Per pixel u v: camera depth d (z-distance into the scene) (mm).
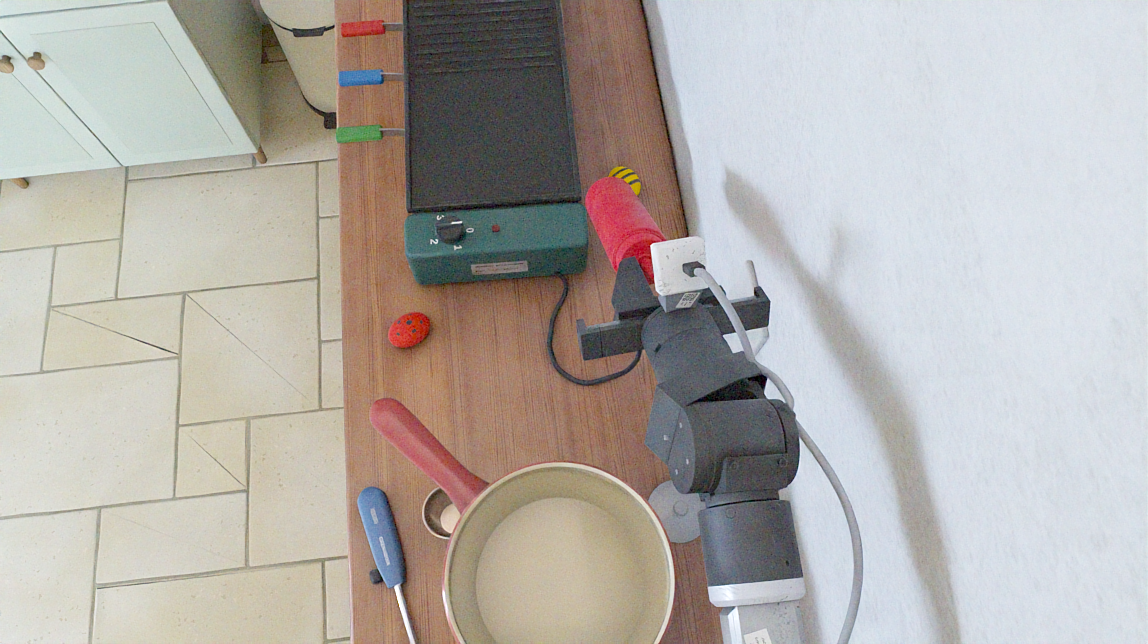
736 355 543
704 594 896
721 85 839
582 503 816
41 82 1676
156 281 1992
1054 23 335
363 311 1015
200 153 1977
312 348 1931
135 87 1725
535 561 796
